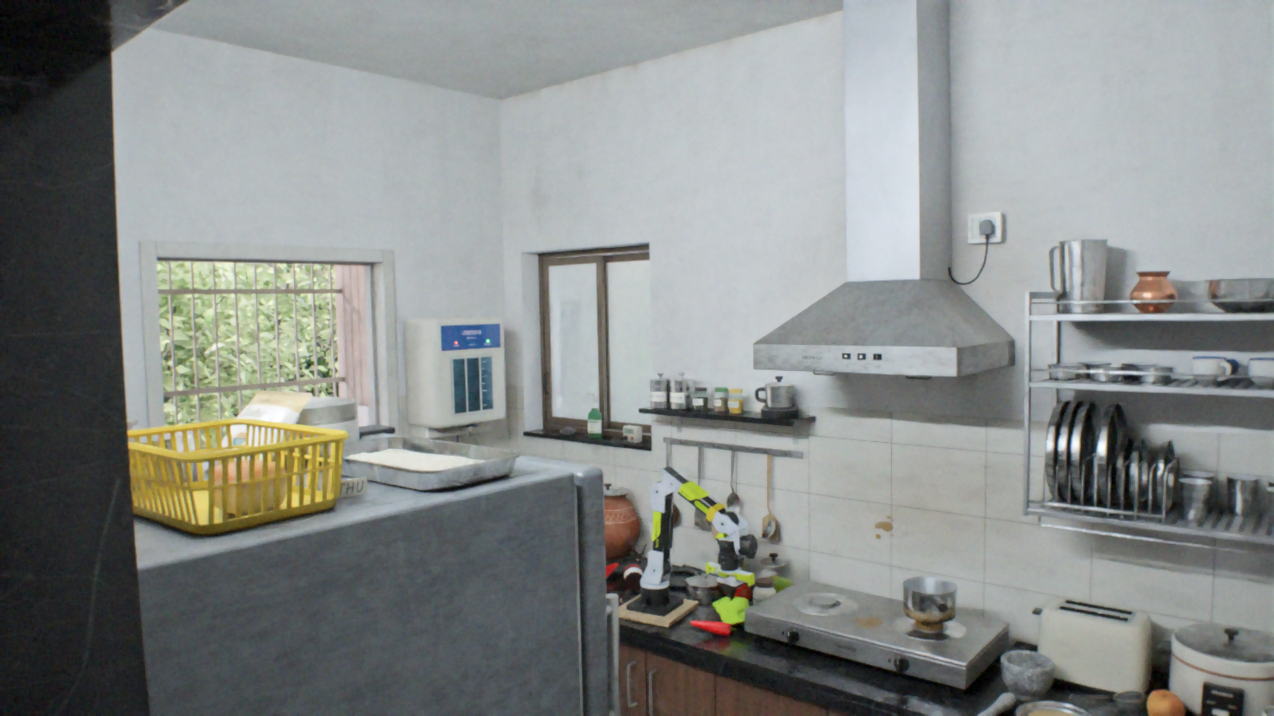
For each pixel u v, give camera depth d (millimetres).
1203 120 2089
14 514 587
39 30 563
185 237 2812
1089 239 2129
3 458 581
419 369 3397
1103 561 2300
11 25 550
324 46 2973
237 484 876
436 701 1019
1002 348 2346
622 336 3623
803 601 2583
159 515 911
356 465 1145
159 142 2738
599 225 3474
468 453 1244
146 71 2697
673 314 3250
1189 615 2166
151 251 2718
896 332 2221
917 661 2182
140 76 2684
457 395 3404
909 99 2342
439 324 3333
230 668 827
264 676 854
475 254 3751
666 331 3278
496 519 1085
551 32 2900
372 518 949
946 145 2490
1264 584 2051
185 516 944
